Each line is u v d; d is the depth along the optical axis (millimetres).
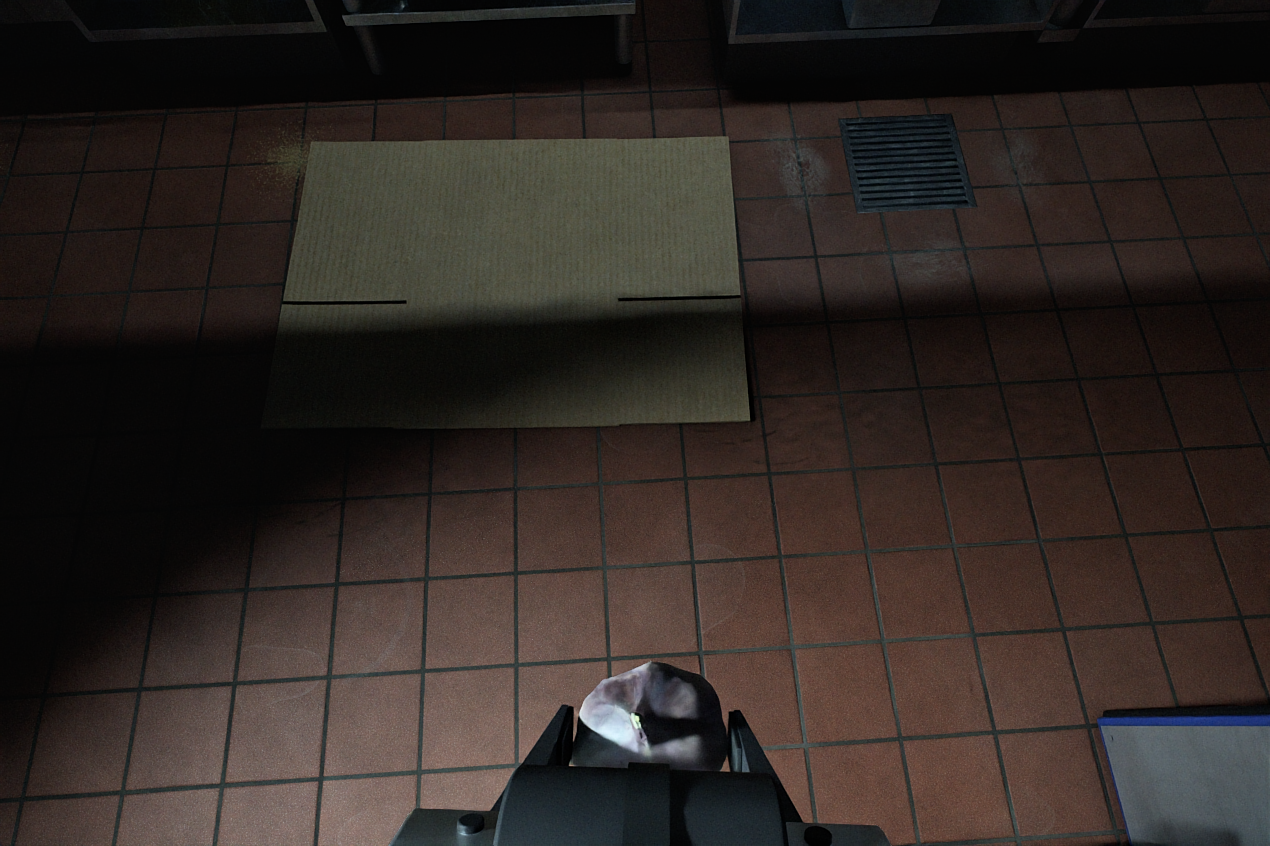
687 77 1652
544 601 1239
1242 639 1222
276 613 1230
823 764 1152
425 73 1653
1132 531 1286
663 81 1647
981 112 1619
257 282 1458
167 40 1543
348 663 1202
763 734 1167
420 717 1174
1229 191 1546
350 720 1172
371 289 1443
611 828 141
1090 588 1251
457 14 1475
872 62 1612
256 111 1612
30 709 1175
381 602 1237
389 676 1195
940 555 1270
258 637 1216
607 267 1464
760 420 1357
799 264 1478
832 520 1291
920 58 1610
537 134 1592
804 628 1225
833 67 1617
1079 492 1311
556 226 1499
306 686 1189
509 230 1495
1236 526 1290
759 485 1313
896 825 1122
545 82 1645
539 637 1218
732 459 1330
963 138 1593
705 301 1434
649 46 1684
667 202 1519
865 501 1303
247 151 1573
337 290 1442
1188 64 1671
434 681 1193
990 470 1325
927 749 1160
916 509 1298
